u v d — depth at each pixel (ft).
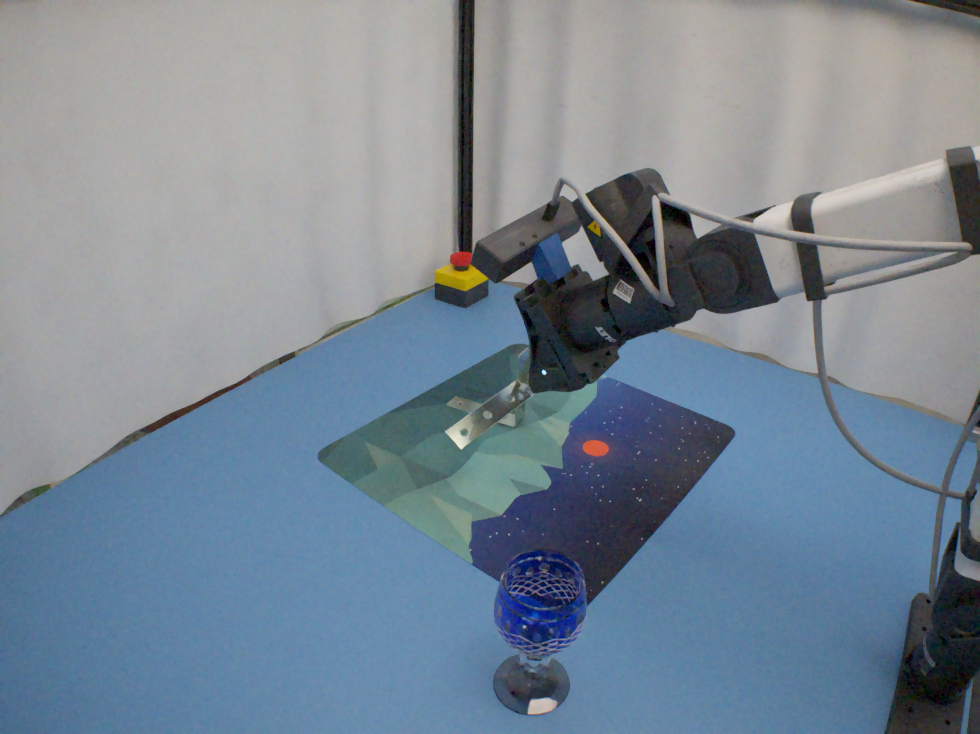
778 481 2.285
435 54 3.276
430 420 2.631
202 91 2.253
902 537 1.969
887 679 1.463
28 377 1.964
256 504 2.147
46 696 1.348
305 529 2.053
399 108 3.228
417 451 2.446
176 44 2.086
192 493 2.174
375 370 2.983
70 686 1.396
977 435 2.425
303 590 1.819
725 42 2.655
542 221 1.801
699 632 1.691
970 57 1.994
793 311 2.958
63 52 1.743
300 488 2.236
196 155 2.337
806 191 2.718
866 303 2.717
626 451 2.460
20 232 1.809
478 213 3.909
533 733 1.423
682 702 1.486
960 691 1.311
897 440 2.493
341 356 3.096
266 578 1.850
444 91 3.459
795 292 1.293
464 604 1.801
